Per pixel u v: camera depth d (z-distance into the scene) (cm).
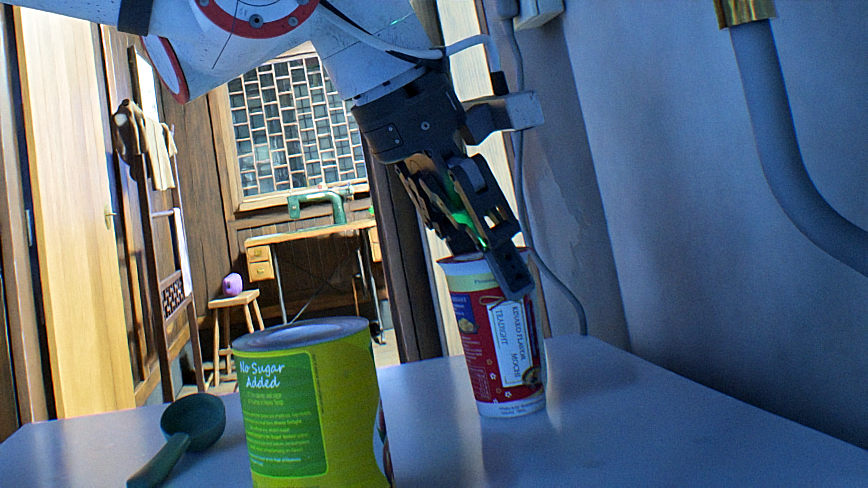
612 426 53.1
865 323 43.2
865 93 41.9
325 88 630.8
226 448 63.5
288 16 47.4
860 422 43.7
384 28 60.7
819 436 41.6
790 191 31.4
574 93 86.1
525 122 60.8
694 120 61.9
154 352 443.0
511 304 60.4
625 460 46.5
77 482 60.0
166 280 376.9
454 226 60.9
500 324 60.1
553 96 92.6
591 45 79.6
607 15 74.8
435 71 62.0
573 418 56.5
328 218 610.4
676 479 41.7
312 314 598.4
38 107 234.7
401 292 206.5
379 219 215.6
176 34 49.6
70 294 237.3
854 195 43.7
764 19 32.6
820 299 47.9
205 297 600.9
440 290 194.0
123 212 410.9
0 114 215.2
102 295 274.6
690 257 65.6
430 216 66.0
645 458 46.0
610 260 83.2
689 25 60.5
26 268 216.2
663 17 64.3
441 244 195.9
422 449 55.8
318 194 577.6
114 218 396.1
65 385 218.2
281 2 47.5
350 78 61.5
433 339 202.4
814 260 48.3
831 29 44.3
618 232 80.0
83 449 69.2
